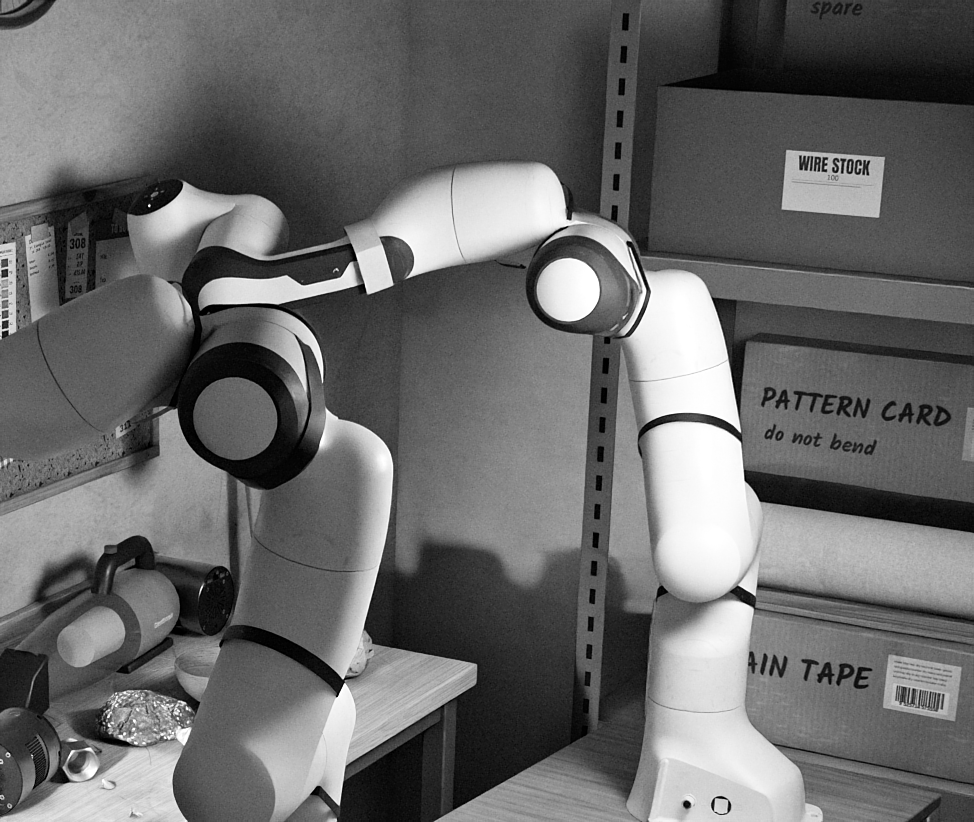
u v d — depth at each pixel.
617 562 3.702
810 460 3.368
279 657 2.087
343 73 3.487
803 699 3.176
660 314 2.699
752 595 2.842
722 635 2.813
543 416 3.696
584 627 3.273
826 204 2.972
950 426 3.252
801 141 2.966
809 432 3.357
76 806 2.648
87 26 2.959
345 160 3.538
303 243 3.483
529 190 2.706
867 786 2.998
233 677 2.103
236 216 2.823
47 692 2.872
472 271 3.687
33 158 2.919
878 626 3.122
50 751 2.646
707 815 2.854
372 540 2.064
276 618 2.080
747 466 3.419
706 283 3.043
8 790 2.598
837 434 3.337
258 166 3.344
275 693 2.088
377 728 2.881
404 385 3.807
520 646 3.835
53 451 2.081
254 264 2.759
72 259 3.004
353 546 2.054
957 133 2.863
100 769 2.749
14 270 2.912
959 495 3.273
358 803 3.964
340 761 2.212
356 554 2.059
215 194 2.851
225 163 3.273
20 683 2.844
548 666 3.819
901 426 3.287
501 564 3.809
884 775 3.120
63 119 2.954
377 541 2.071
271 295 2.773
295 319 2.086
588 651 3.281
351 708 2.242
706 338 2.707
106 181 3.053
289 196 3.427
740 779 2.826
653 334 2.707
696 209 3.064
